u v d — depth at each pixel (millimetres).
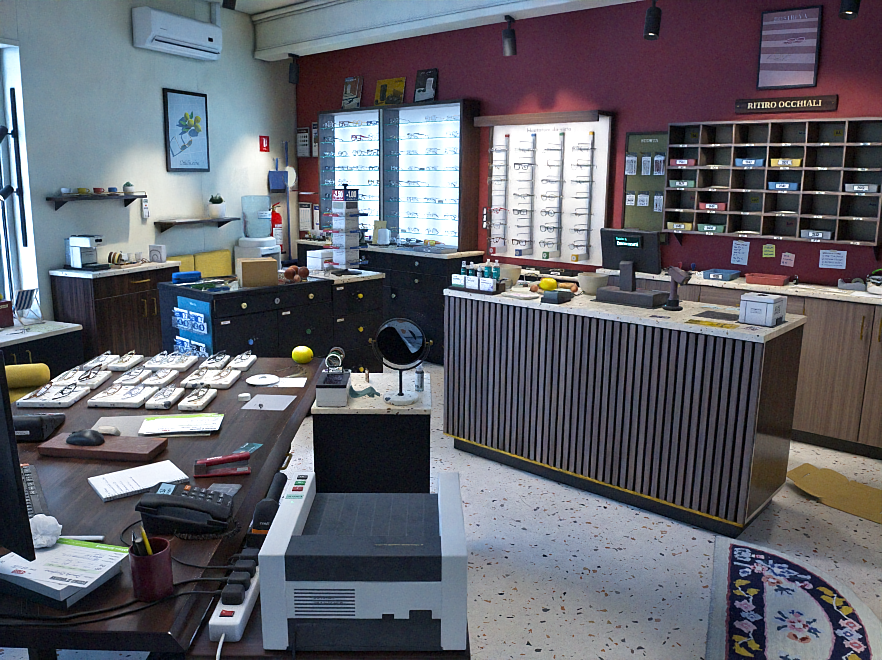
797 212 4253
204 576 1415
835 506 3423
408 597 1244
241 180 6747
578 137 5293
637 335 3269
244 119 6703
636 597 2677
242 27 6549
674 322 3121
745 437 2999
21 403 2403
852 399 4008
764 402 3012
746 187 4549
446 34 5992
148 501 1557
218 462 1876
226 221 6463
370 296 4875
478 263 6031
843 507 3412
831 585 2722
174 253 6049
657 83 4853
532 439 3725
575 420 3533
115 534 1563
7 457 1183
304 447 4158
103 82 5223
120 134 5414
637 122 4990
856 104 4075
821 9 4102
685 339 3098
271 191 7098
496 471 3847
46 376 2954
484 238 6031
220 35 6013
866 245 4148
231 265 6729
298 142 7446
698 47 4633
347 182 7006
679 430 3184
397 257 6107
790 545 3060
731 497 3055
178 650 1232
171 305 4321
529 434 3747
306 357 3010
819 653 2319
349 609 1246
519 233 5767
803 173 4098
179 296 4220
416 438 2523
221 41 6031
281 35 6454
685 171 4800
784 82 4298
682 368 3125
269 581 1231
